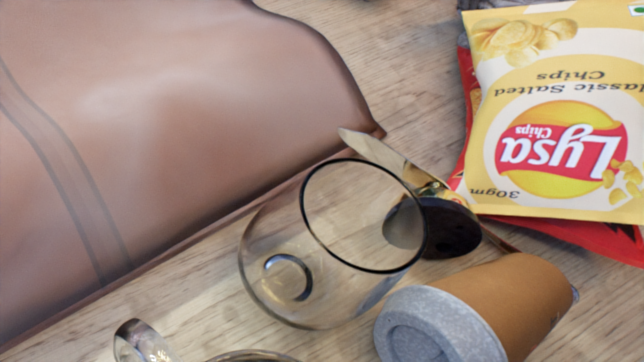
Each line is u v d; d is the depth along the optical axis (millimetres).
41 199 368
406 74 503
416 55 516
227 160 408
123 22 503
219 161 406
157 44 479
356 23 535
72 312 376
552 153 364
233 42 457
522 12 386
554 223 394
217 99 413
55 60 476
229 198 409
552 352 376
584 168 357
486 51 384
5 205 362
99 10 509
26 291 358
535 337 327
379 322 350
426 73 505
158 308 382
